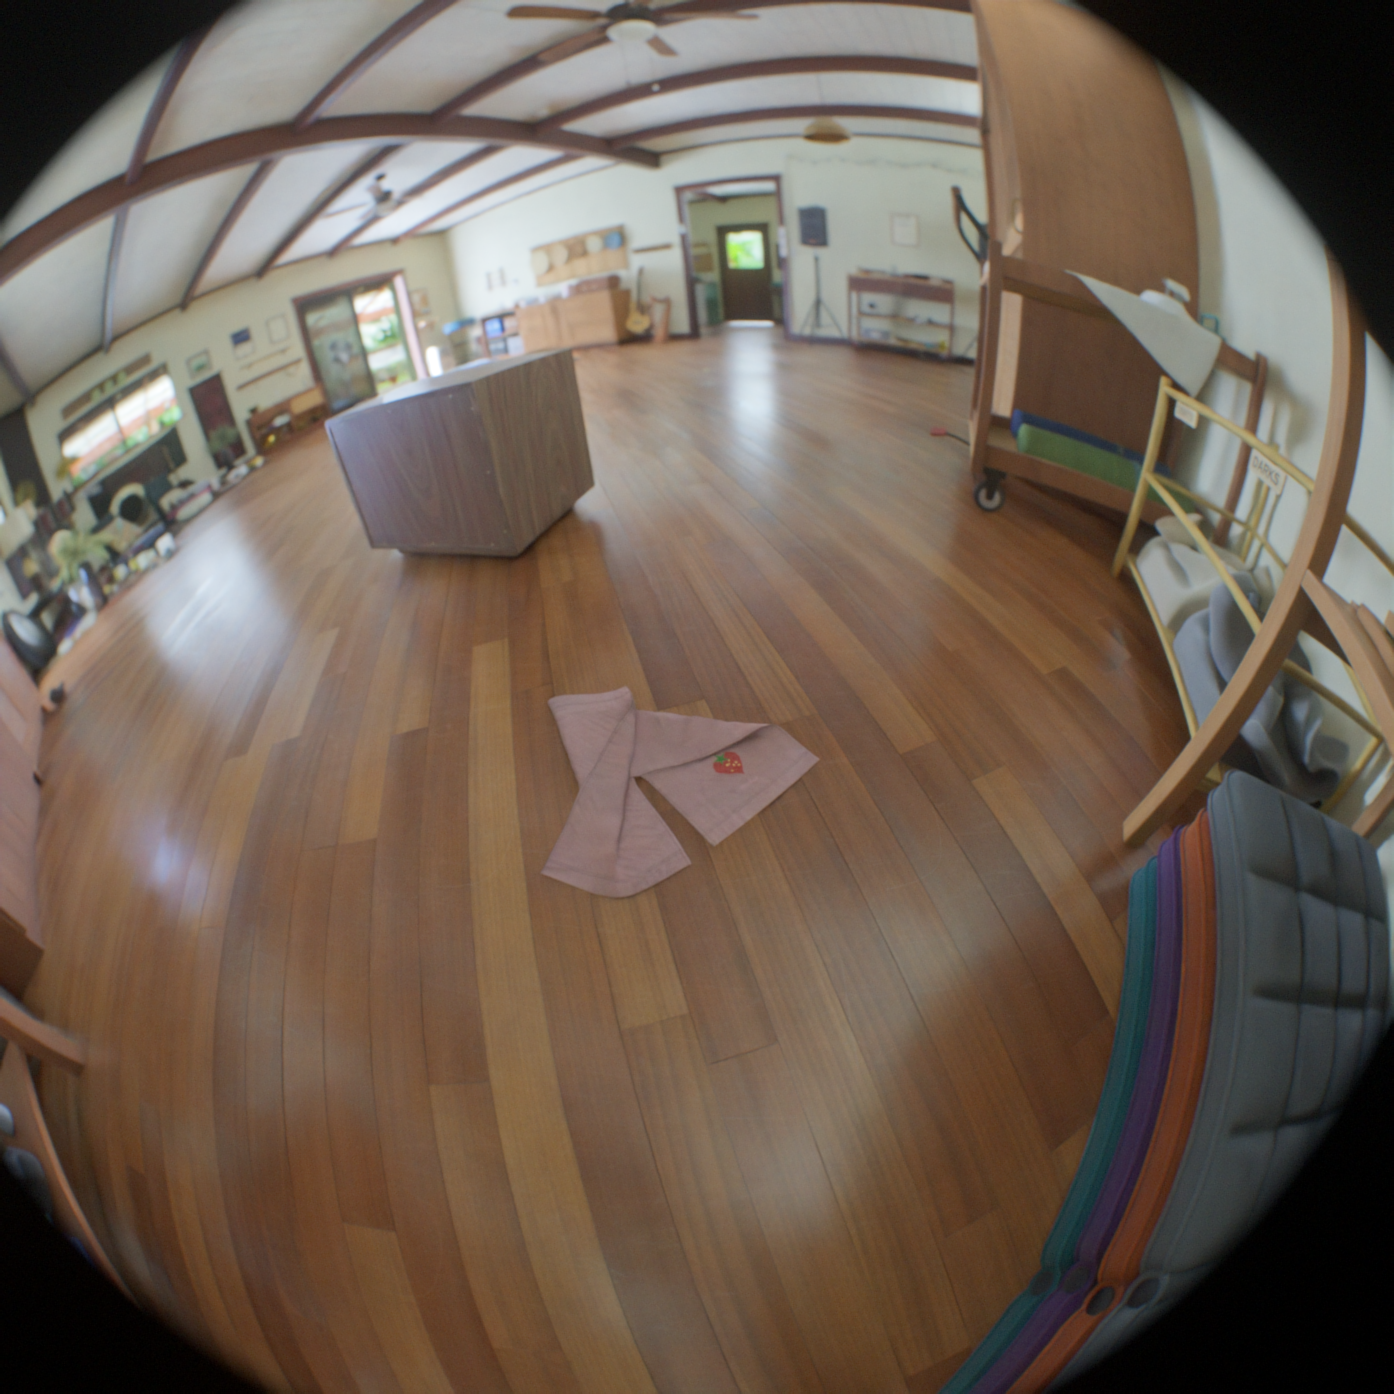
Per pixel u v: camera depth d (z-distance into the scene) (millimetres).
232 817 669
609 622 938
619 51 1284
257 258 3059
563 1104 380
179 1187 177
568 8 604
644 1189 308
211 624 1264
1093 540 1058
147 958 448
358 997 460
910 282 3309
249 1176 246
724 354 3855
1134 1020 278
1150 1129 152
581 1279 229
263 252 2989
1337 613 110
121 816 675
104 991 374
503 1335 160
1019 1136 266
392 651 961
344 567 1337
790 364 3234
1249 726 377
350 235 3888
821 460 1504
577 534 1235
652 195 4144
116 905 510
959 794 586
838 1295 187
